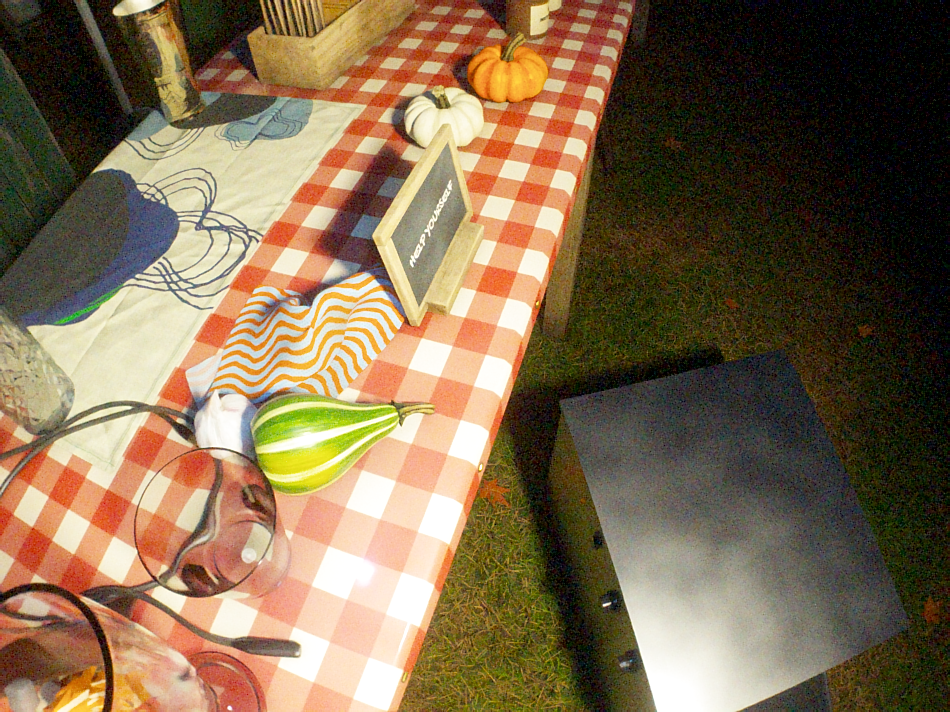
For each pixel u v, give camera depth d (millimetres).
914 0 3119
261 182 601
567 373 1502
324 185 594
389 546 386
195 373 464
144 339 487
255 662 339
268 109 683
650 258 1723
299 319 439
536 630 1158
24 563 367
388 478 414
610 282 1680
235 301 509
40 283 533
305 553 383
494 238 544
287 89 711
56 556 372
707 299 1645
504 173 597
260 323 472
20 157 1653
